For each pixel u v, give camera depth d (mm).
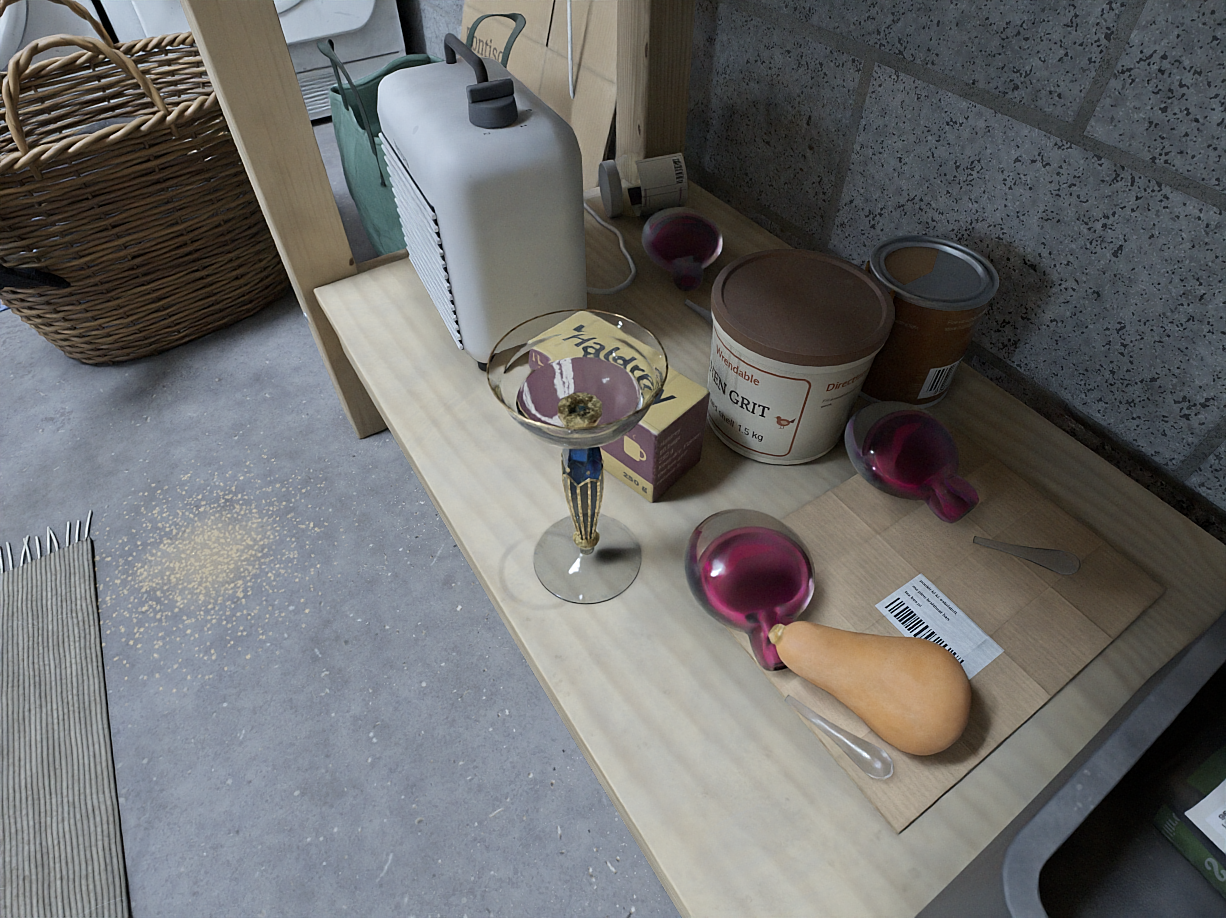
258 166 647
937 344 562
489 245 544
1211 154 467
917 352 571
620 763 419
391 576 796
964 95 607
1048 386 655
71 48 1285
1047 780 407
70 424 969
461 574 797
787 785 409
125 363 1057
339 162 1506
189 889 582
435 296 661
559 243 573
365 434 938
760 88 812
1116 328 577
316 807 629
